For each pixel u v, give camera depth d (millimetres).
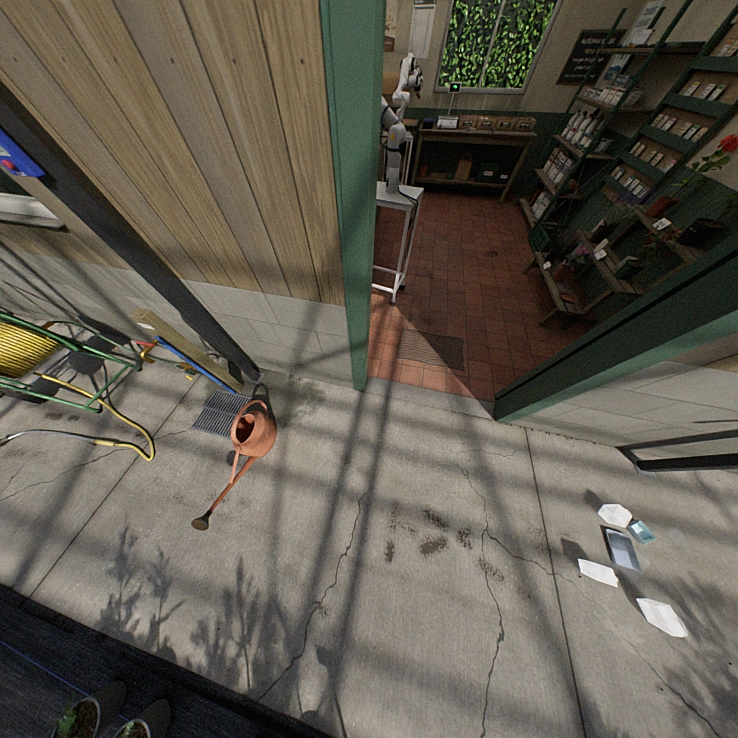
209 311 1185
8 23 423
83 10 386
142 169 605
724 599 1017
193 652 929
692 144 1559
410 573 1069
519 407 1278
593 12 2405
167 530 1165
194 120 482
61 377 1712
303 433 1460
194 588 1039
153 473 1322
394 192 1479
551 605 1007
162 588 1040
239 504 1232
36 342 1304
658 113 1872
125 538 1146
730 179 1378
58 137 585
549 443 1421
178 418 1520
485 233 3053
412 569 1077
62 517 1198
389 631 962
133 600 1017
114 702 824
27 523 1183
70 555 1108
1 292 1721
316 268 754
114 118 516
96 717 771
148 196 672
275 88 410
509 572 1070
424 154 3726
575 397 1041
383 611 996
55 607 1004
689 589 1036
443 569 1077
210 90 435
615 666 907
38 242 1021
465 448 1404
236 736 814
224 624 974
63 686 879
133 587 1042
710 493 1260
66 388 1656
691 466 1123
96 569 1078
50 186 585
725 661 914
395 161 1336
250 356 1603
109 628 968
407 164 3201
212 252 808
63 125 556
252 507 1224
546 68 2763
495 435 1451
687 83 1718
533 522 1184
